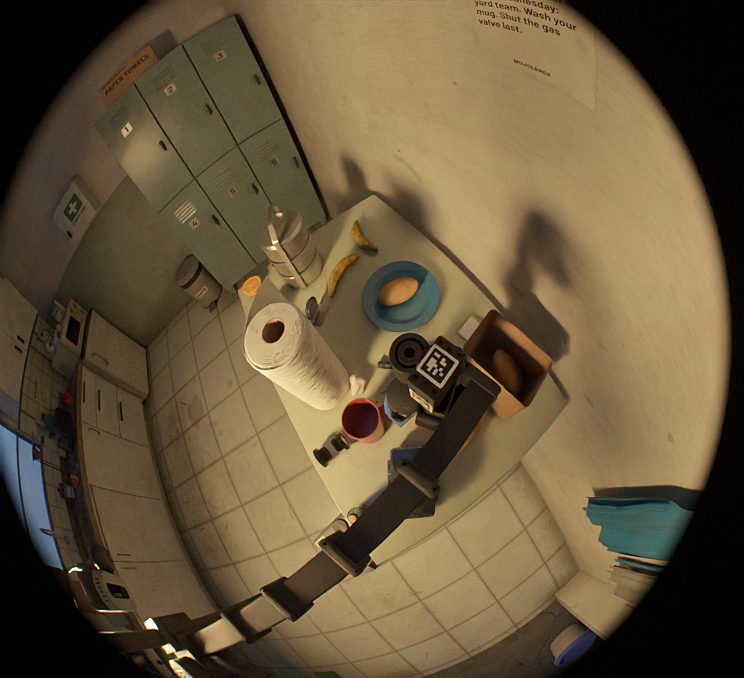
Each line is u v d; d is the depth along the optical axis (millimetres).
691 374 100
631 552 178
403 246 825
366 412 653
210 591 1077
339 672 677
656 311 180
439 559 1000
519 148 315
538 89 183
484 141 379
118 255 1381
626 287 240
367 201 951
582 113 145
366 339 732
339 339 752
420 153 594
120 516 838
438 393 242
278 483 1360
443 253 784
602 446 423
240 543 1235
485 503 1066
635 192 138
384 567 1047
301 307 826
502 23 116
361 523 220
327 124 933
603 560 385
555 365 556
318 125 1017
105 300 1499
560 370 541
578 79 102
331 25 366
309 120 1056
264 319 483
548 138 241
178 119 823
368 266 825
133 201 1214
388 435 622
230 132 1098
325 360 545
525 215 414
